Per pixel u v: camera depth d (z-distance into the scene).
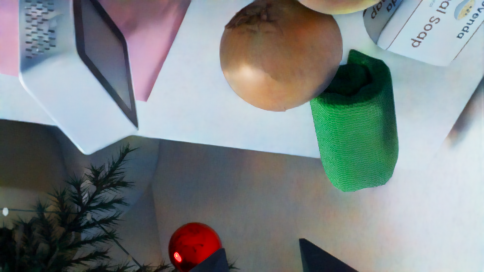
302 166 1.001
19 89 0.604
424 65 0.653
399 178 0.806
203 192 1.309
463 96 0.680
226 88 0.635
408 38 0.589
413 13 0.576
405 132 0.695
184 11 0.585
